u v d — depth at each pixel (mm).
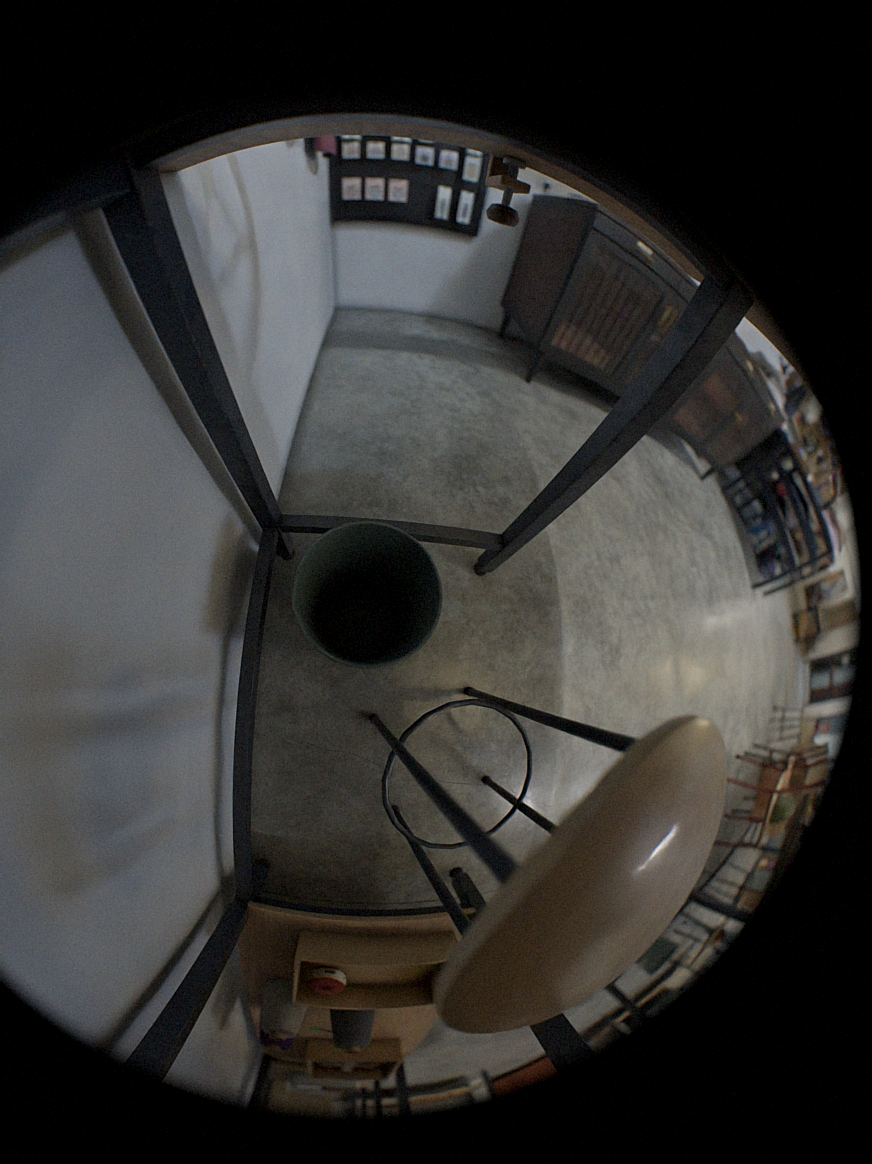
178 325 156
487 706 451
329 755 629
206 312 252
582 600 714
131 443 222
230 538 522
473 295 949
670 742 80
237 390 428
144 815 246
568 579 732
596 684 649
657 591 719
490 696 517
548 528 775
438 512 784
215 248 181
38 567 139
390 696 663
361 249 767
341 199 435
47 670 149
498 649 685
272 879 532
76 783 156
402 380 949
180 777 349
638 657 661
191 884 300
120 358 159
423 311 1141
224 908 384
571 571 738
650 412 157
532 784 589
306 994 231
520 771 601
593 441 260
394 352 1015
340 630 699
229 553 525
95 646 211
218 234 163
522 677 665
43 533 139
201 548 418
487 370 998
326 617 707
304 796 602
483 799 587
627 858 64
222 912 369
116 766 220
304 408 903
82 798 158
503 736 629
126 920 132
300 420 885
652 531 787
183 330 163
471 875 523
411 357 1004
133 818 224
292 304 557
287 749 633
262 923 344
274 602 723
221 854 438
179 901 250
